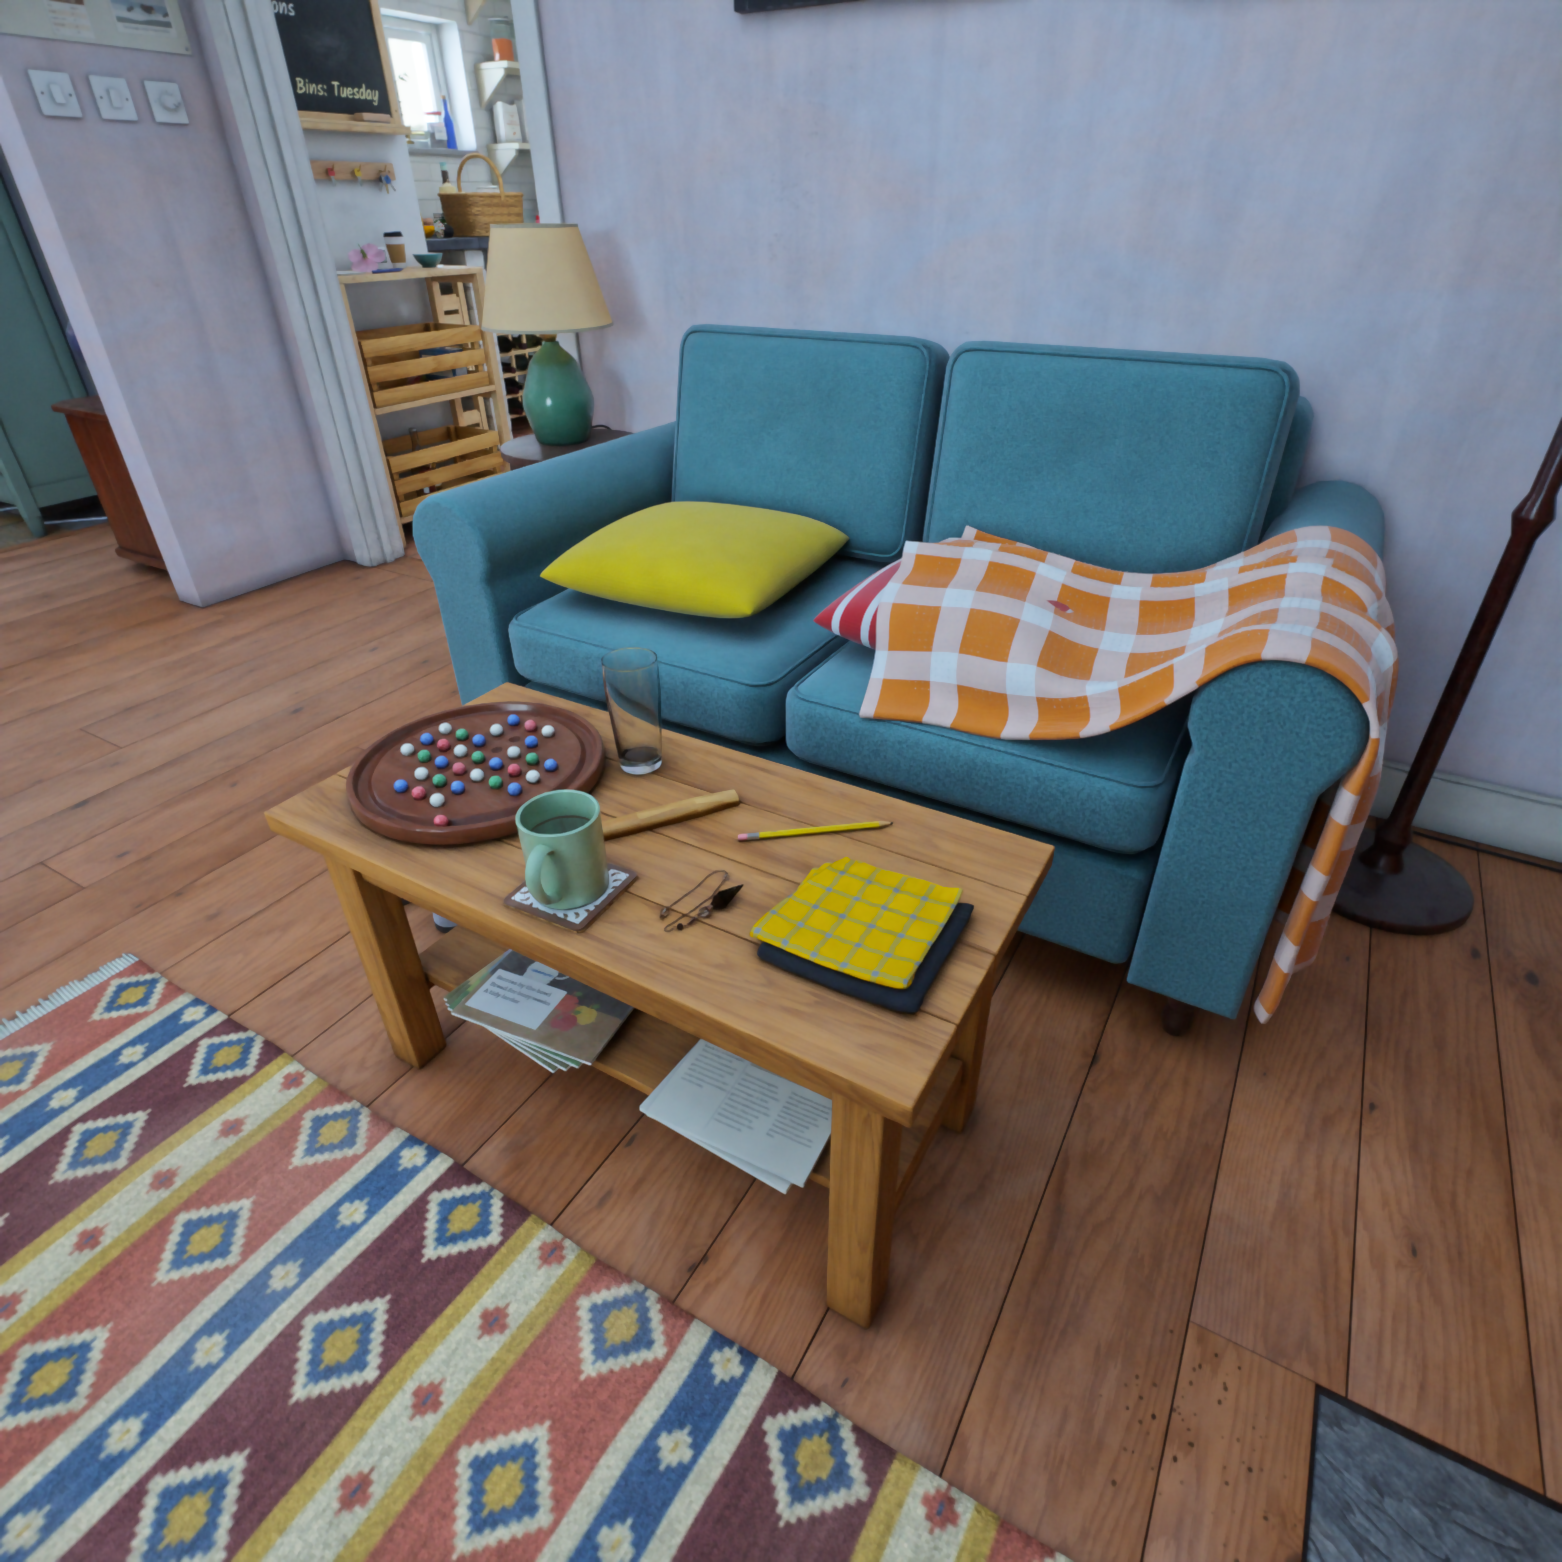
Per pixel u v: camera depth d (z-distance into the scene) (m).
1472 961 1.433
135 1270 1.024
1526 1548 0.811
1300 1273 1.019
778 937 0.828
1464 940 1.474
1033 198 1.579
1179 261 1.516
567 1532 0.820
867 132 1.661
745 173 1.806
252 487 2.761
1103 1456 0.871
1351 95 1.318
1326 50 1.309
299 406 2.819
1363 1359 0.943
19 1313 0.984
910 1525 0.822
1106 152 1.496
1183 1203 1.091
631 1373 0.931
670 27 1.747
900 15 1.550
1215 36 1.362
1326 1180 1.115
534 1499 0.841
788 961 0.819
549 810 0.909
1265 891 1.063
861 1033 0.764
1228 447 1.323
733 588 1.376
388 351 2.948
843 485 1.633
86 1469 0.863
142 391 2.442
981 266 1.671
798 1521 0.826
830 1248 0.925
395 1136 1.170
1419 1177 1.118
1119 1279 1.014
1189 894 1.115
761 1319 0.980
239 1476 0.858
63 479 3.343
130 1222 1.073
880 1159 0.809
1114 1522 0.828
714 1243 1.052
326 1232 1.061
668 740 1.182
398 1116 1.201
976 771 1.183
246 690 2.260
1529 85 1.227
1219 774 1.024
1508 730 1.597
